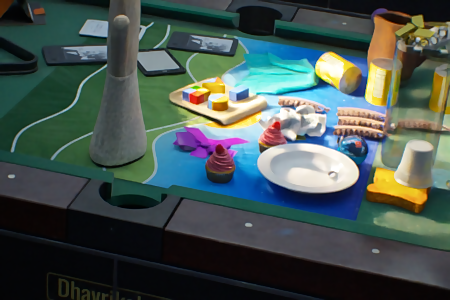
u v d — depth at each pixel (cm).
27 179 212.1
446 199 226.9
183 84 269.8
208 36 298.5
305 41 303.5
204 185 224.0
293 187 218.9
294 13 311.0
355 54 297.6
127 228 201.6
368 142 248.3
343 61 271.8
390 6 460.6
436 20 458.0
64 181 212.6
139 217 202.1
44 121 245.0
